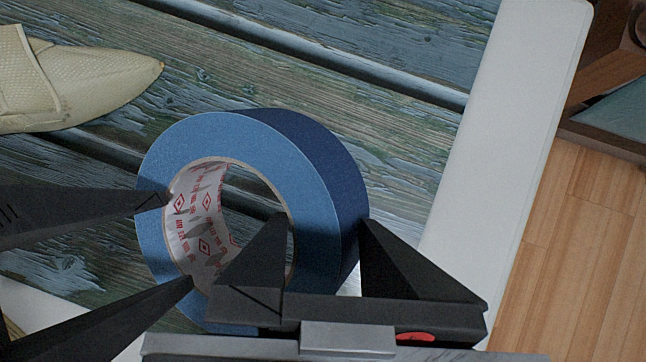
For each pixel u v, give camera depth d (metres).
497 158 0.362
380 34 0.371
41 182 0.370
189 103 0.371
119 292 0.359
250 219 0.361
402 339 0.103
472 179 0.361
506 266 0.356
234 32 0.375
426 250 0.357
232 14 0.377
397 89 0.366
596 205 1.080
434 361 0.097
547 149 0.365
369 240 0.177
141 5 0.380
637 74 0.525
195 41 0.376
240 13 0.377
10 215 0.122
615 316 1.056
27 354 0.124
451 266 0.356
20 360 0.118
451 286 0.118
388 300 0.101
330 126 0.366
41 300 0.364
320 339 0.093
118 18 0.380
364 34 0.371
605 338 1.052
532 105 0.365
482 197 0.360
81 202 0.148
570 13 0.370
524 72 0.367
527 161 0.361
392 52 0.369
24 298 0.365
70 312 0.362
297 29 0.374
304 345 0.092
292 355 0.095
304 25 0.374
